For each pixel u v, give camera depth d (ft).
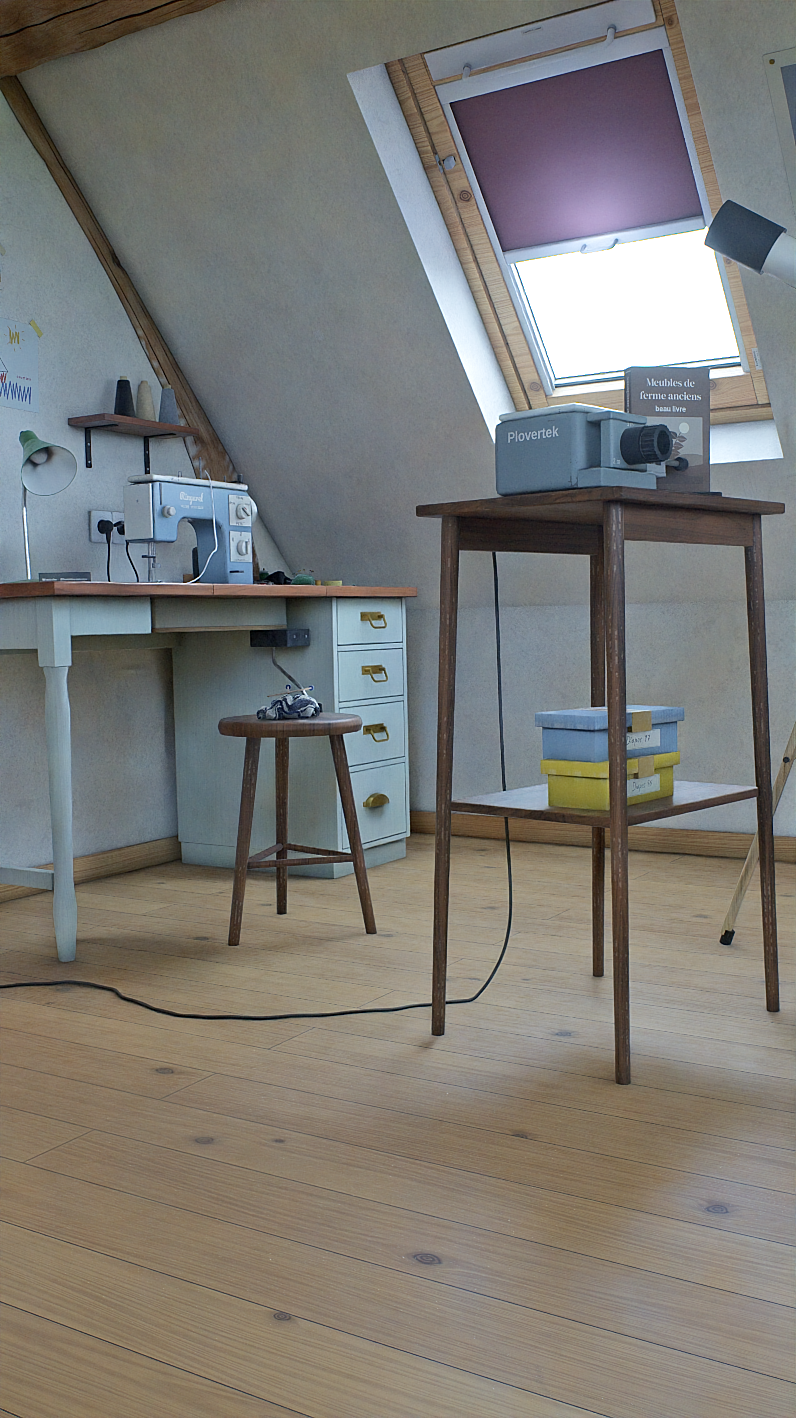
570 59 9.295
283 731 8.811
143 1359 3.945
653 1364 3.863
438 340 10.818
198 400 12.401
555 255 10.489
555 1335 4.032
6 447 10.517
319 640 11.134
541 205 10.270
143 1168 5.337
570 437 6.487
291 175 10.194
